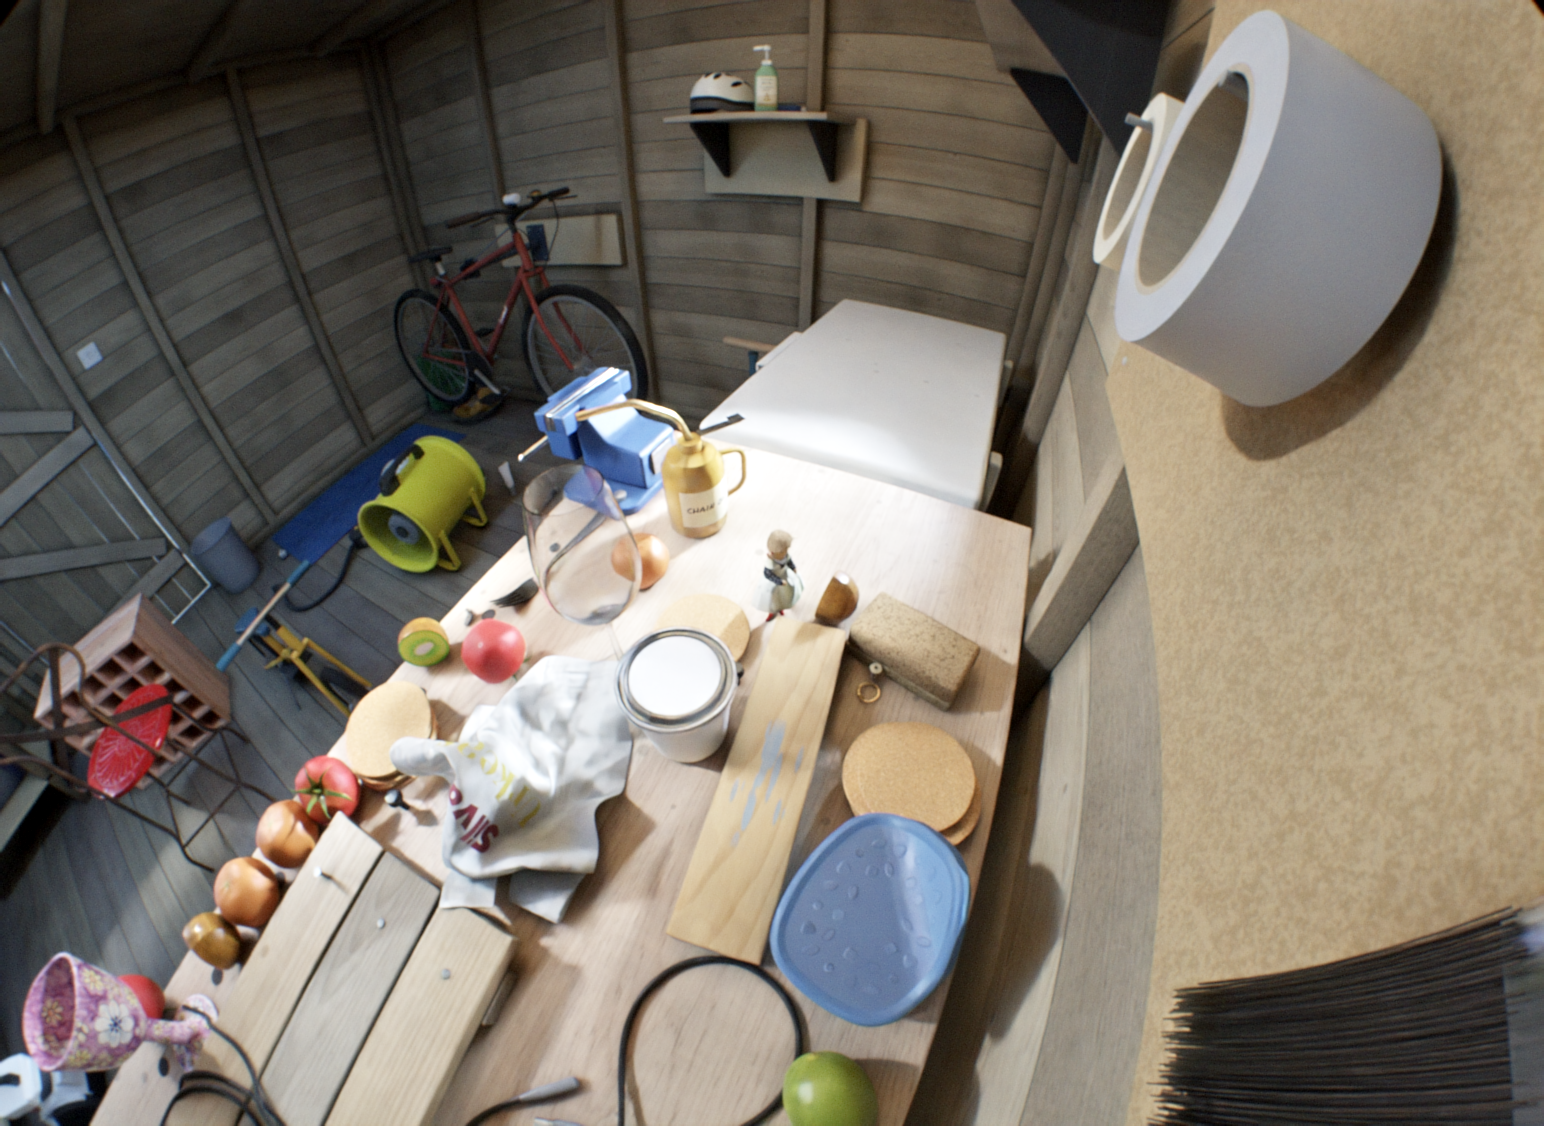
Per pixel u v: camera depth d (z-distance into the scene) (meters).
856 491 0.690
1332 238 0.062
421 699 0.427
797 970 0.272
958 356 1.166
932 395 1.006
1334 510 0.097
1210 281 0.088
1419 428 0.065
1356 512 0.087
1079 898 0.283
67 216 0.603
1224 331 0.098
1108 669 0.382
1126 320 0.141
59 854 0.774
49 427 0.825
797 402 0.960
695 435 0.563
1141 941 0.198
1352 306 0.069
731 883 0.338
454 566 1.797
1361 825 0.064
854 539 0.626
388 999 0.254
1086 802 0.336
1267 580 0.125
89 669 0.804
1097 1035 0.189
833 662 0.467
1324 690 0.089
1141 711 0.301
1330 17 0.062
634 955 0.324
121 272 0.907
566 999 0.297
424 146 1.759
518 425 2.562
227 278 1.363
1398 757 0.060
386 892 0.301
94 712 0.590
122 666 0.899
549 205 1.860
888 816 0.338
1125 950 0.207
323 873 0.292
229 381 1.568
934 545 0.622
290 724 1.326
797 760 0.403
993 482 0.912
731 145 1.429
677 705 0.371
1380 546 0.077
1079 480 0.645
